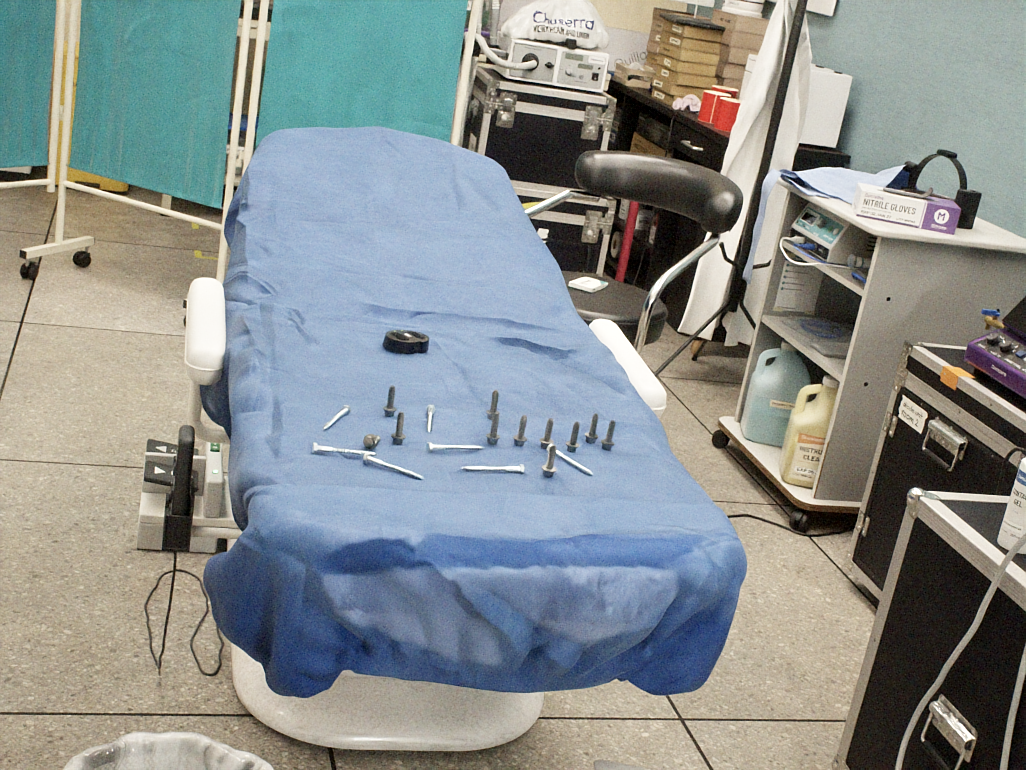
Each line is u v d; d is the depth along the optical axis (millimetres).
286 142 2982
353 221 2767
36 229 4952
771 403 3797
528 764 2341
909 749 2177
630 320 3295
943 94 4248
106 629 2515
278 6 4007
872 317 3364
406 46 4144
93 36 4236
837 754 2384
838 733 2611
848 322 3956
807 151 4688
